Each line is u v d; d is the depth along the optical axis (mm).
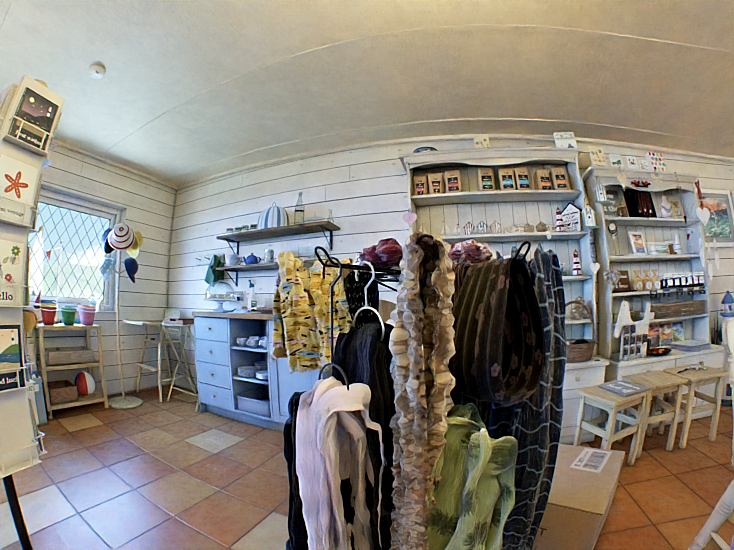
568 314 1956
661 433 1230
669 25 693
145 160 2442
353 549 520
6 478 342
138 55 1106
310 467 487
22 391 422
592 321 1684
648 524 621
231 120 2036
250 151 2598
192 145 2334
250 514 1047
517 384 520
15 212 417
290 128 2251
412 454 406
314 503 483
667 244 1618
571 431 1519
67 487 787
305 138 2428
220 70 1438
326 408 478
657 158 1611
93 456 1129
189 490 1131
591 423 1328
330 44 1336
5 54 700
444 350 439
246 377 2257
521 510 520
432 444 440
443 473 443
